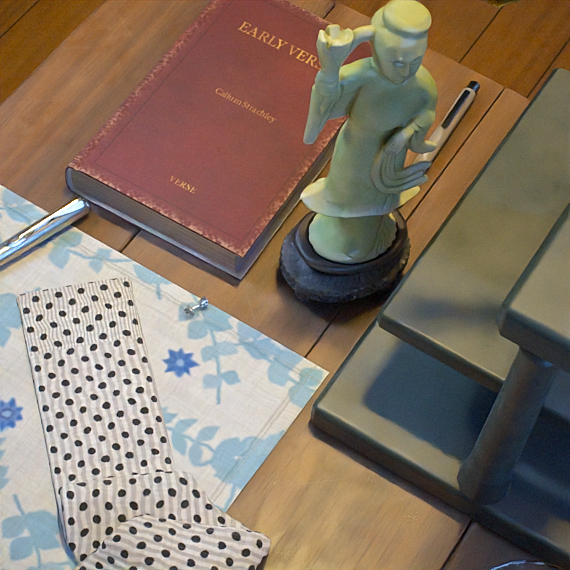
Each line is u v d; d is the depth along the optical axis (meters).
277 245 0.975
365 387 0.895
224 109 0.994
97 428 0.886
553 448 0.883
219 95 1.000
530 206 0.884
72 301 0.933
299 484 0.884
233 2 1.046
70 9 2.084
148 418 0.892
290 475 0.886
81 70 1.042
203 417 0.901
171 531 0.835
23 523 0.855
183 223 0.942
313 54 1.027
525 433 0.794
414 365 0.907
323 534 0.868
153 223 0.965
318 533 0.868
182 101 0.994
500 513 0.859
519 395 0.760
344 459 0.895
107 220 0.975
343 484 0.886
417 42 0.767
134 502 0.847
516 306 0.706
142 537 0.825
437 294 0.845
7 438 0.883
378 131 0.825
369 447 0.881
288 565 0.855
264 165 0.972
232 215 0.949
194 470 0.881
